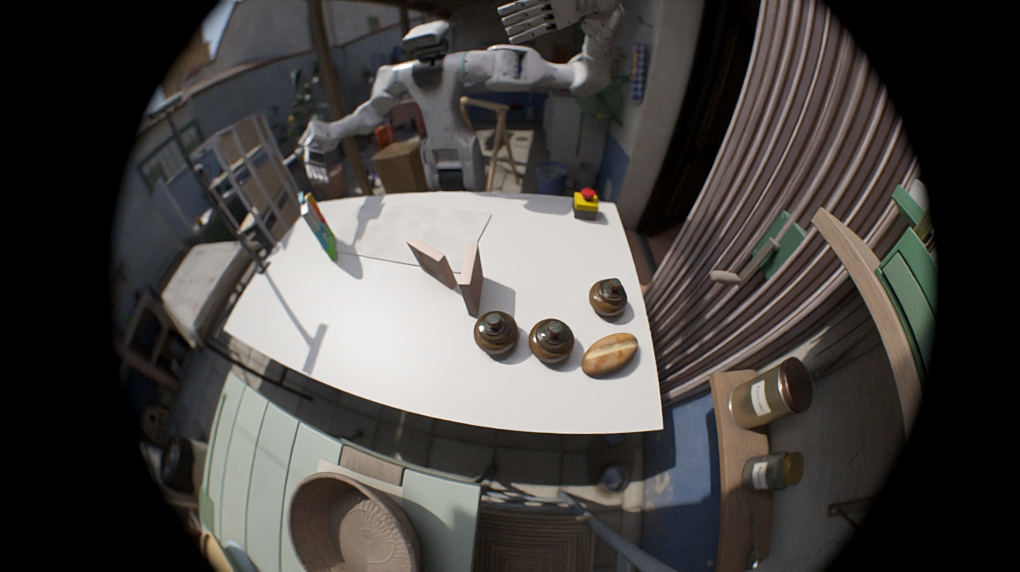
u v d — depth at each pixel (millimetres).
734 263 451
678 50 699
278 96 1585
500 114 1546
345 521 200
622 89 1331
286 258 589
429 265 502
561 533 404
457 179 863
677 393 642
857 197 108
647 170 1380
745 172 381
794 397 202
